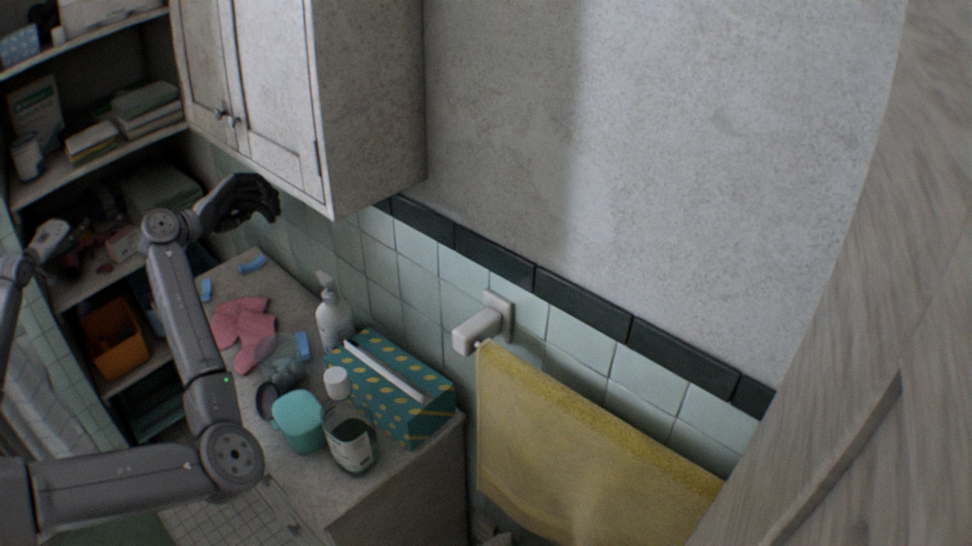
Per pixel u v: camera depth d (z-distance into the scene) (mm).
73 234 1140
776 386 555
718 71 452
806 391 202
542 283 738
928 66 120
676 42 467
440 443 976
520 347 841
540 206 690
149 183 1560
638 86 519
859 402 133
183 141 1692
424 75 723
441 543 1230
